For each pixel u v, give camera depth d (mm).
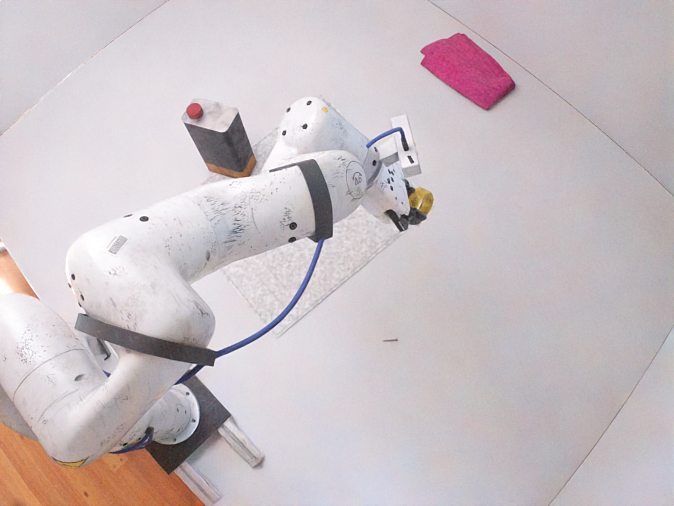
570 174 1107
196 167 1104
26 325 362
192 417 887
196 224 420
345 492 888
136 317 343
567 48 1046
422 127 1141
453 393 949
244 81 1181
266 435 922
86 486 1645
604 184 1100
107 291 349
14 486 1626
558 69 1117
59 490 1634
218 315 996
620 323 993
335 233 1050
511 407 939
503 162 1114
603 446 875
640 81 947
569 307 1005
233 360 968
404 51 1215
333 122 573
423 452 913
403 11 1262
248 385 952
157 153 1116
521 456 908
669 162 1036
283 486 891
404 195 724
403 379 958
